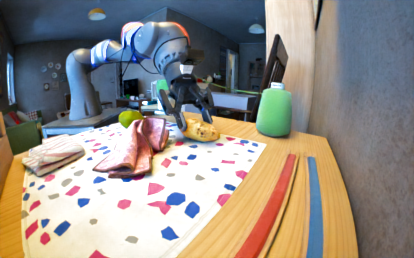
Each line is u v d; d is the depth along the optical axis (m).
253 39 4.625
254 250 0.094
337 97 0.311
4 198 0.083
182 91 0.343
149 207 0.154
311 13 0.753
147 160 0.229
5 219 0.058
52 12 1.336
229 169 0.238
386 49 0.072
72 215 0.117
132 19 2.834
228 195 0.179
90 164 0.226
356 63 0.173
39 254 0.055
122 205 0.151
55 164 0.190
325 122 0.437
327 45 0.422
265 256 0.097
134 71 3.489
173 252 0.104
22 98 2.144
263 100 0.380
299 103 1.037
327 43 0.419
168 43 0.354
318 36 0.639
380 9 0.056
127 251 0.097
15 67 1.721
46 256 0.058
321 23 0.490
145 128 0.288
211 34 3.849
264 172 0.228
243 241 0.108
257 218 0.132
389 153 0.076
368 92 0.135
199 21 3.299
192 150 0.303
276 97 0.350
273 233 0.112
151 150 0.267
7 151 0.152
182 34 0.379
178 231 0.126
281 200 0.150
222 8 2.545
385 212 0.057
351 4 0.131
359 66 0.162
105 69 4.220
